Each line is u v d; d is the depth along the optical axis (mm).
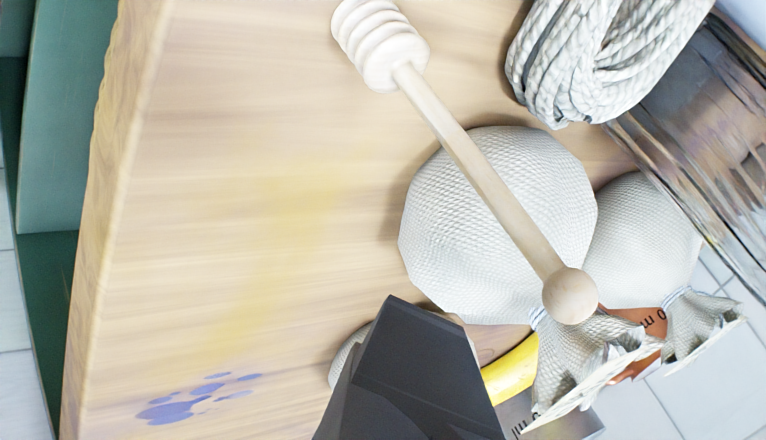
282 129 212
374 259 311
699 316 330
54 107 605
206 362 317
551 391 227
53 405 597
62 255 723
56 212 716
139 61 173
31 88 573
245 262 263
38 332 643
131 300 247
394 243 308
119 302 244
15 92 863
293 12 176
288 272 285
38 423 623
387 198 274
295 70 194
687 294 350
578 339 223
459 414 65
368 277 323
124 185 199
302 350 357
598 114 243
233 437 421
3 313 688
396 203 281
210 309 279
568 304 131
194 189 215
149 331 270
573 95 227
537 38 213
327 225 270
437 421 63
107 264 226
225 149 207
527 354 531
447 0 199
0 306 692
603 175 360
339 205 262
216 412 373
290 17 177
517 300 246
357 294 333
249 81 189
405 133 245
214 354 314
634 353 213
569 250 245
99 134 216
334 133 226
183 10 159
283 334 330
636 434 723
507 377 535
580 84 222
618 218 349
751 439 603
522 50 218
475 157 154
